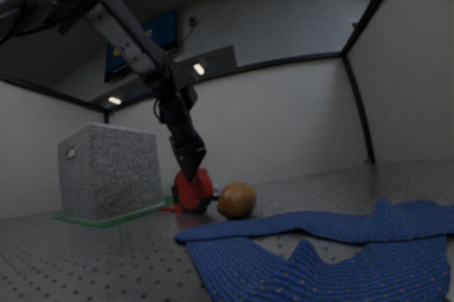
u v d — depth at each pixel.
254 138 1.042
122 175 0.535
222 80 1.100
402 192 0.259
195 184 0.453
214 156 1.084
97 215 0.423
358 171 0.684
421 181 0.274
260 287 0.110
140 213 0.548
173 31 1.464
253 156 1.038
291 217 0.293
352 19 1.155
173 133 0.403
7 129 0.511
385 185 0.347
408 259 0.091
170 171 1.138
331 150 0.948
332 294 0.094
